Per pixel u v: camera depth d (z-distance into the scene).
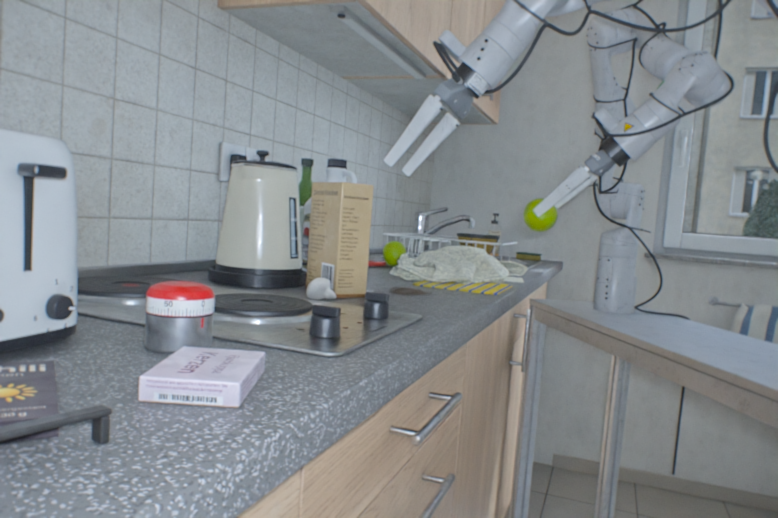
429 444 0.884
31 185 0.496
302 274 1.083
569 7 0.934
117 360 0.511
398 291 1.118
